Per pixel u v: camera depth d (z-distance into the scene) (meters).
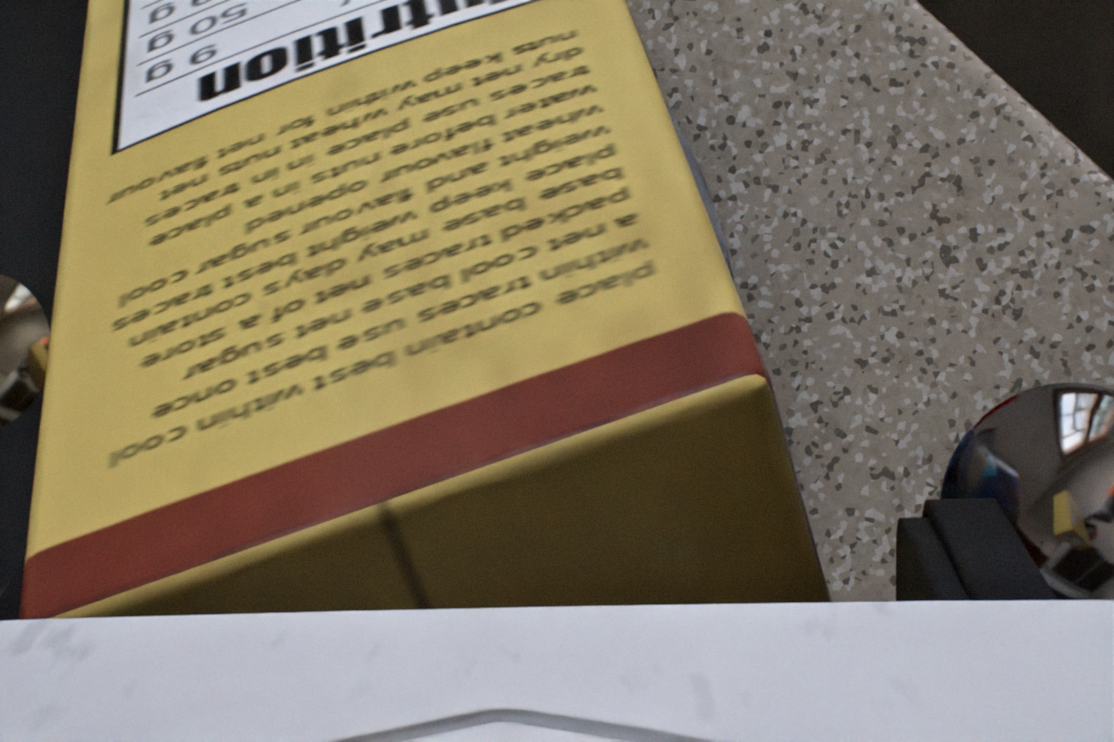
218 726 0.132
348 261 0.217
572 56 0.239
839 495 0.701
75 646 0.145
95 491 0.200
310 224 0.225
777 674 0.137
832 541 0.700
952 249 0.699
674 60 0.727
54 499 0.201
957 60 0.704
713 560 0.189
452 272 0.210
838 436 0.703
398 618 0.148
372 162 0.232
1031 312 0.691
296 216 0.228
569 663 0.140
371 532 0.186
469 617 0.148
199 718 0.133
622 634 0.145
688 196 0.210
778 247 0.713
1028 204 0.695
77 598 0.188
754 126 0.719
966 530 0.210
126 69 0.272
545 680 0.137
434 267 0.212
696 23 0.727
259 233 0.227
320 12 0.266
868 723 0.130
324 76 0.251
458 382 0.196
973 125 0.701
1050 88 1.614
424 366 0.199
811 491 0.704
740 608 0.149
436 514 0.186
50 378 0.219
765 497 0.188
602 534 0.188
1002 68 1.624
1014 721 0.131
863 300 0.705
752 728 0.130
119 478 0.200
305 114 0.245
